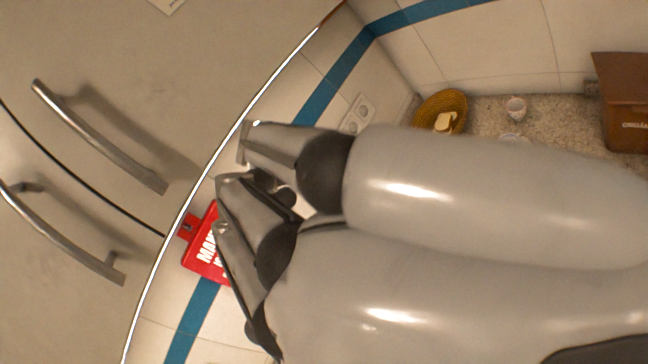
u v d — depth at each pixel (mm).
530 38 475
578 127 466
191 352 494
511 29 490
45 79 99
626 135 300
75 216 141
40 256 108
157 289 446
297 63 620
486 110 722
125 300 174
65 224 132
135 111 174
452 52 680
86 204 149
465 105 702
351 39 721
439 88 855
